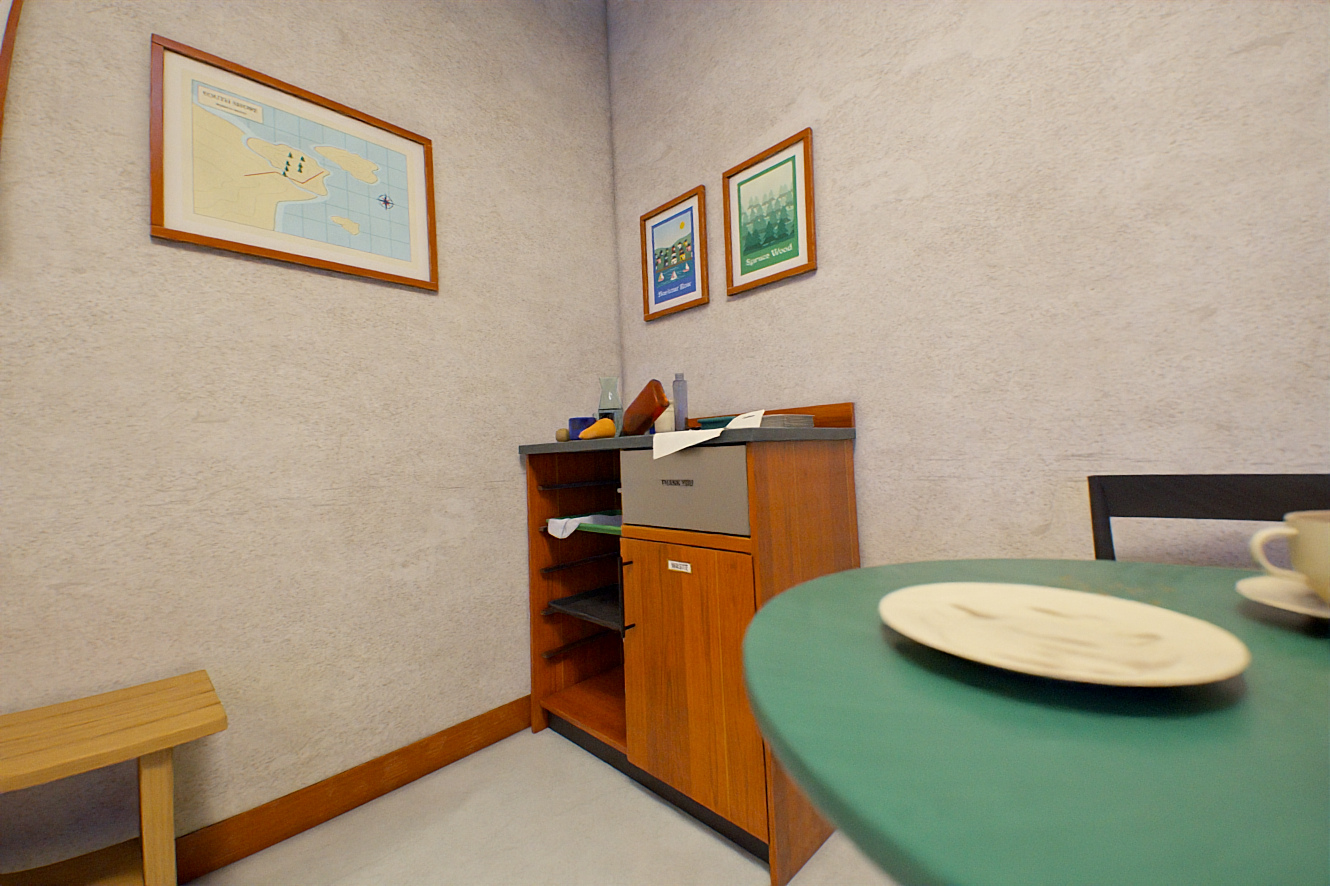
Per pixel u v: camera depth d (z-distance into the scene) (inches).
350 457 56.70
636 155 81.37
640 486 53.72
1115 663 12.15
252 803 49.95
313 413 54.65
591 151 82.24
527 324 72.43
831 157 58.96
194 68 49.59
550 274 75.56
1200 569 21.05
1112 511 38.46
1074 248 44.23
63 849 41.27
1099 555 38.00
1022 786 8.33
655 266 77.89
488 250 69.09
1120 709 10.56
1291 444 36.23
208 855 47.41
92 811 42.75
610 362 82.43
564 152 78.62
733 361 68.35
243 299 51.37
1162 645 12.71
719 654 46.41
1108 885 6.44
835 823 8.47
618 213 84.45
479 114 69.49
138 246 46.62
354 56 59.54
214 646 48.63
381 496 58.55
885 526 54.78
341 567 55.65
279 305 53.27
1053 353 45.14
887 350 54.55
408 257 61.64
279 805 51.11
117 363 45.33
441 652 62.21
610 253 83.74
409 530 60.37
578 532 73.66
